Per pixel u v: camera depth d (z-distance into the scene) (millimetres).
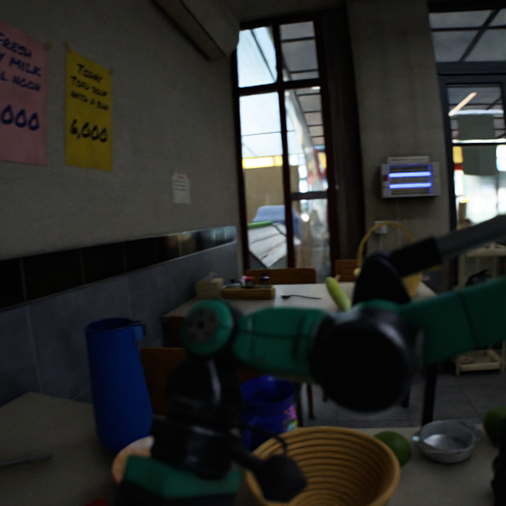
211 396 207
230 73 2821
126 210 1375
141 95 1482
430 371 1384
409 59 2404
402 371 163
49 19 923
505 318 165
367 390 173
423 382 2272
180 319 1316
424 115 2424
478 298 171
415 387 2220
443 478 468
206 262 2173
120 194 1336
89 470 535
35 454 567
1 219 799
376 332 168
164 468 175
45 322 923
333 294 1518
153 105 1589
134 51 1411
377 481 420
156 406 973
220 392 210
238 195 2937
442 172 2435
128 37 1359
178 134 1854
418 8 2343
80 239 1105
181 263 1833
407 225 2527
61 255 1005
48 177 965
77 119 1082
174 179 1798
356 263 2439
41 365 890
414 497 440
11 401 763
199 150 2140
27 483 489
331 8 2598
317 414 2035
